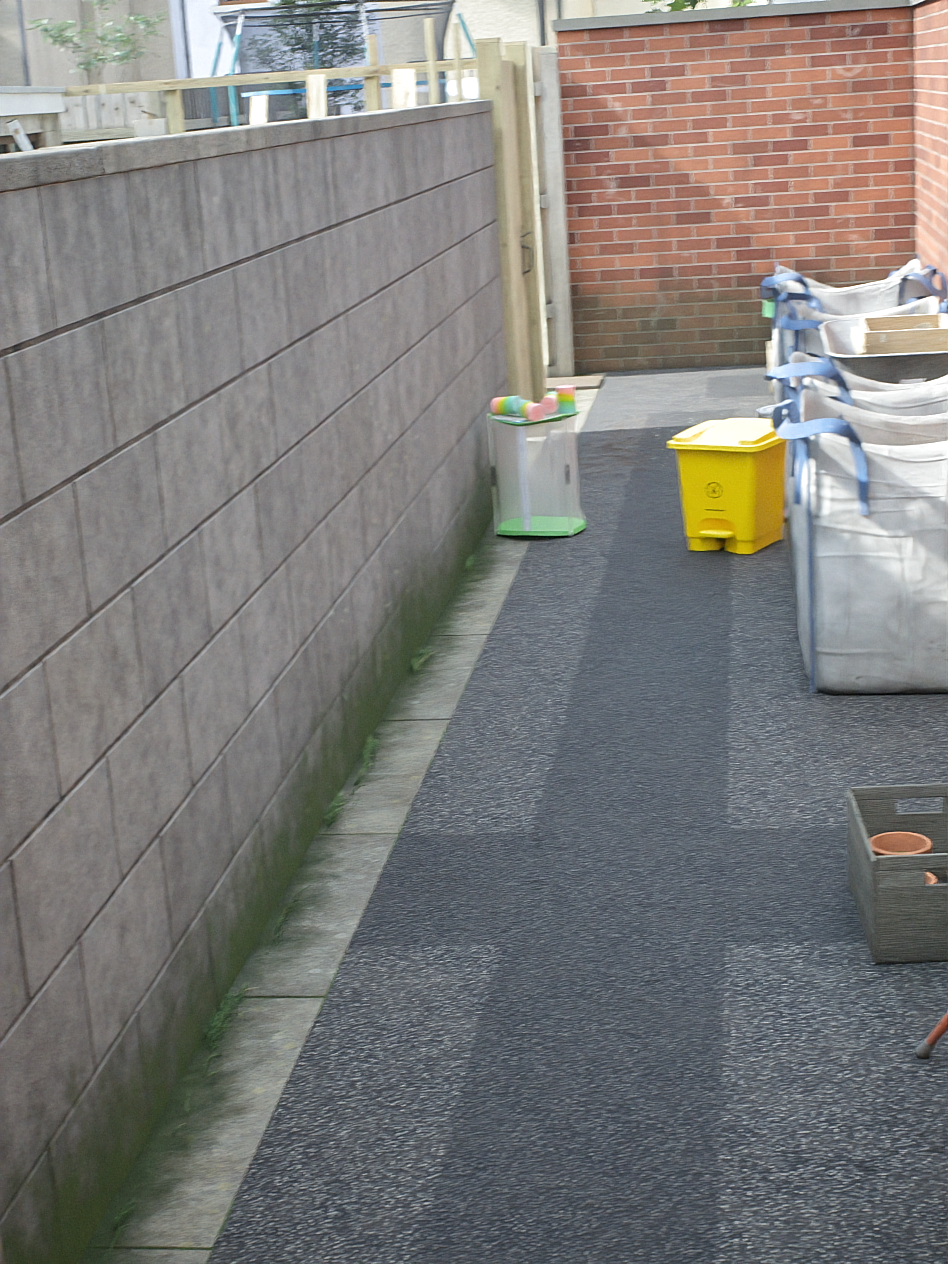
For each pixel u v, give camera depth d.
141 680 3.464
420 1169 3.253
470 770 5.138
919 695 5.500
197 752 3.781
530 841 4.630
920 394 6.175
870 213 11.530
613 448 9.466
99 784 3.218
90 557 3.209
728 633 6.231
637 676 5.848
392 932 4.179
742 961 3.933
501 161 8.521
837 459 5.354
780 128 11.467
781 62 11.371
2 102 15.152
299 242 4.774
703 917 4.150
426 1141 3.338
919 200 11.274
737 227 11.643
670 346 11.873
